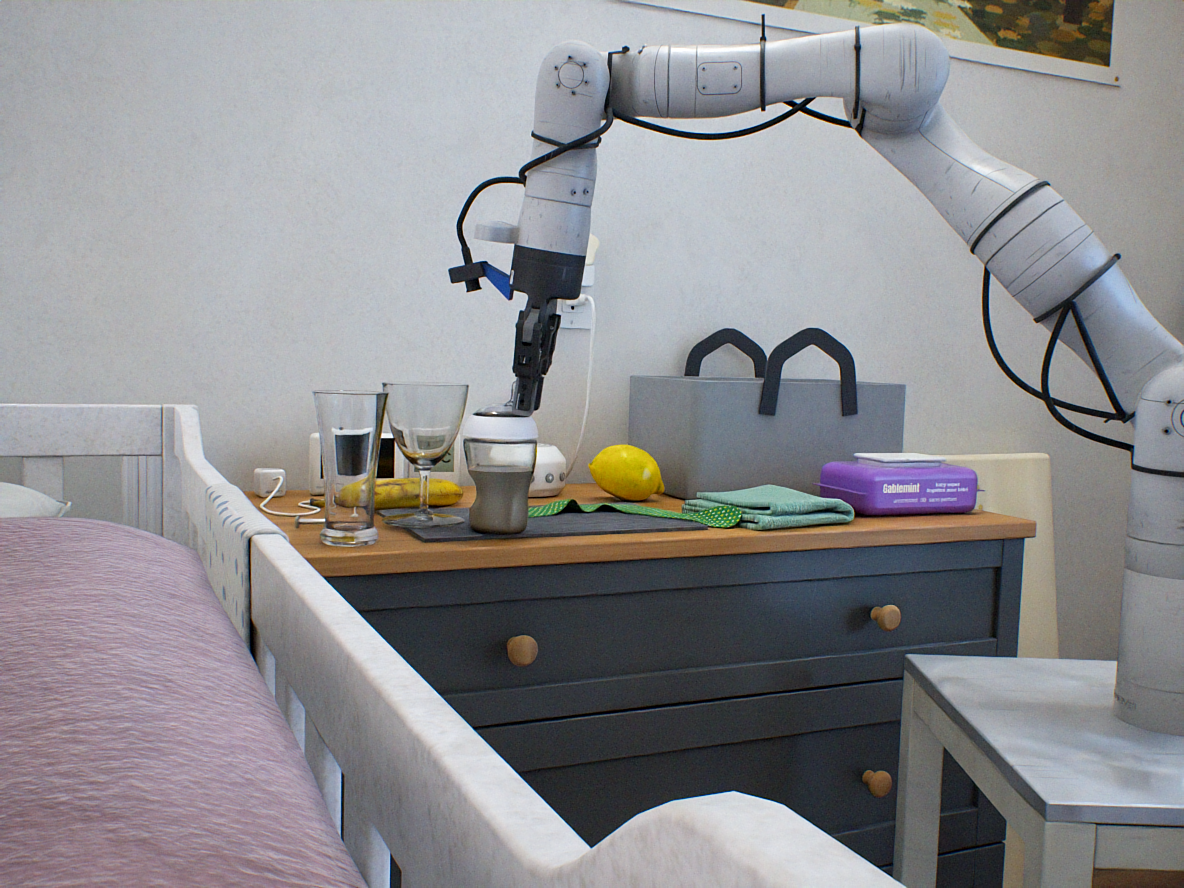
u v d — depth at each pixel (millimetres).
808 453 1592
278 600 639
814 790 1368
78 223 1408
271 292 1511
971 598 1445
